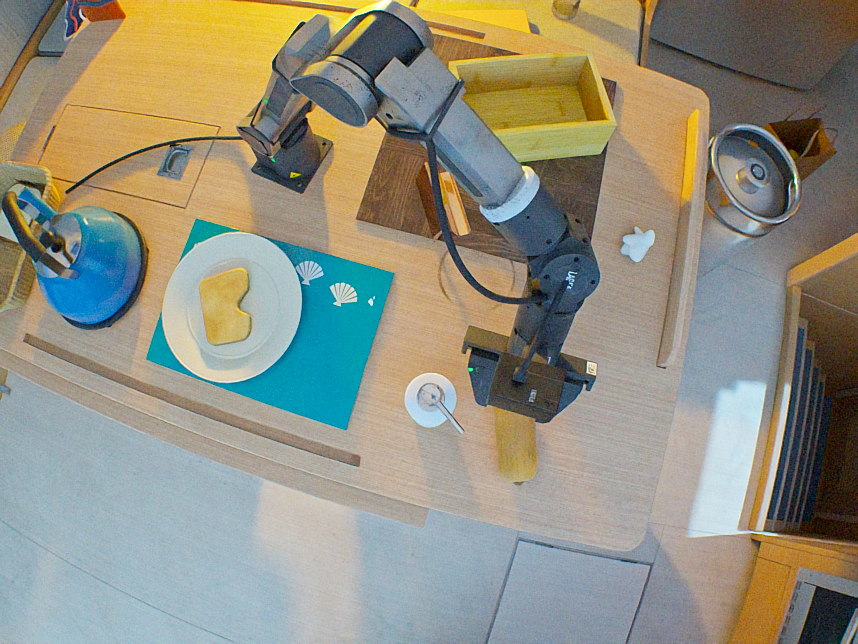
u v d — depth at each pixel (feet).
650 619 4.433
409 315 2.444
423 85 1.355
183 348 2.344
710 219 3.630
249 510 4.629
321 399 2.353
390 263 2.490
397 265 2.489
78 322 2.329
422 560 4.563
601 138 2.435
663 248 2.519
